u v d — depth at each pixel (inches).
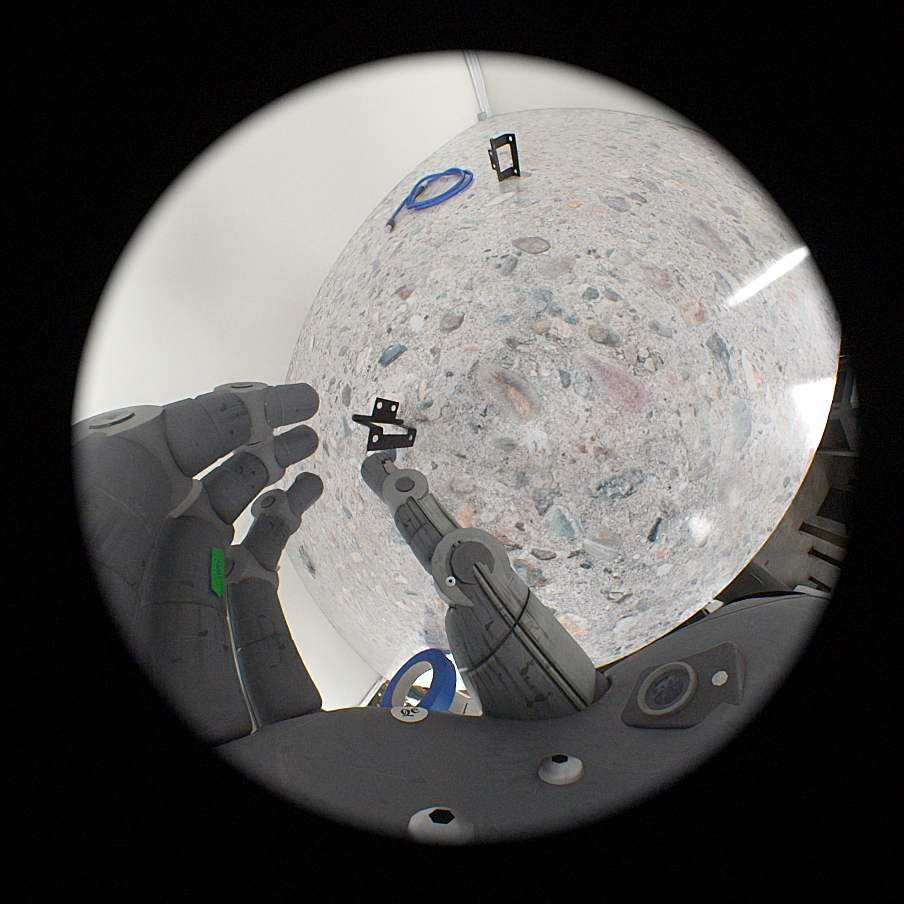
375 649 10.24
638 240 2.13
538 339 3.94
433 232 4.75
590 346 3.45
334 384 7.46
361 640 11.22
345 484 7.50
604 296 3.06
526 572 4.49
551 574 4.20
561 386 3.86
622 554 3.39
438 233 4.67
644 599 2.98
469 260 4.35
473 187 3.73
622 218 2.08
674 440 2.77
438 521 2.04
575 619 3.88
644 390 3.02
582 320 3.42
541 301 3.75
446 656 5.90
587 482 3.77
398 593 6.91
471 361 4.68
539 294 3.74
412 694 27.05
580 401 3.71
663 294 2.30
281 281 6.19
